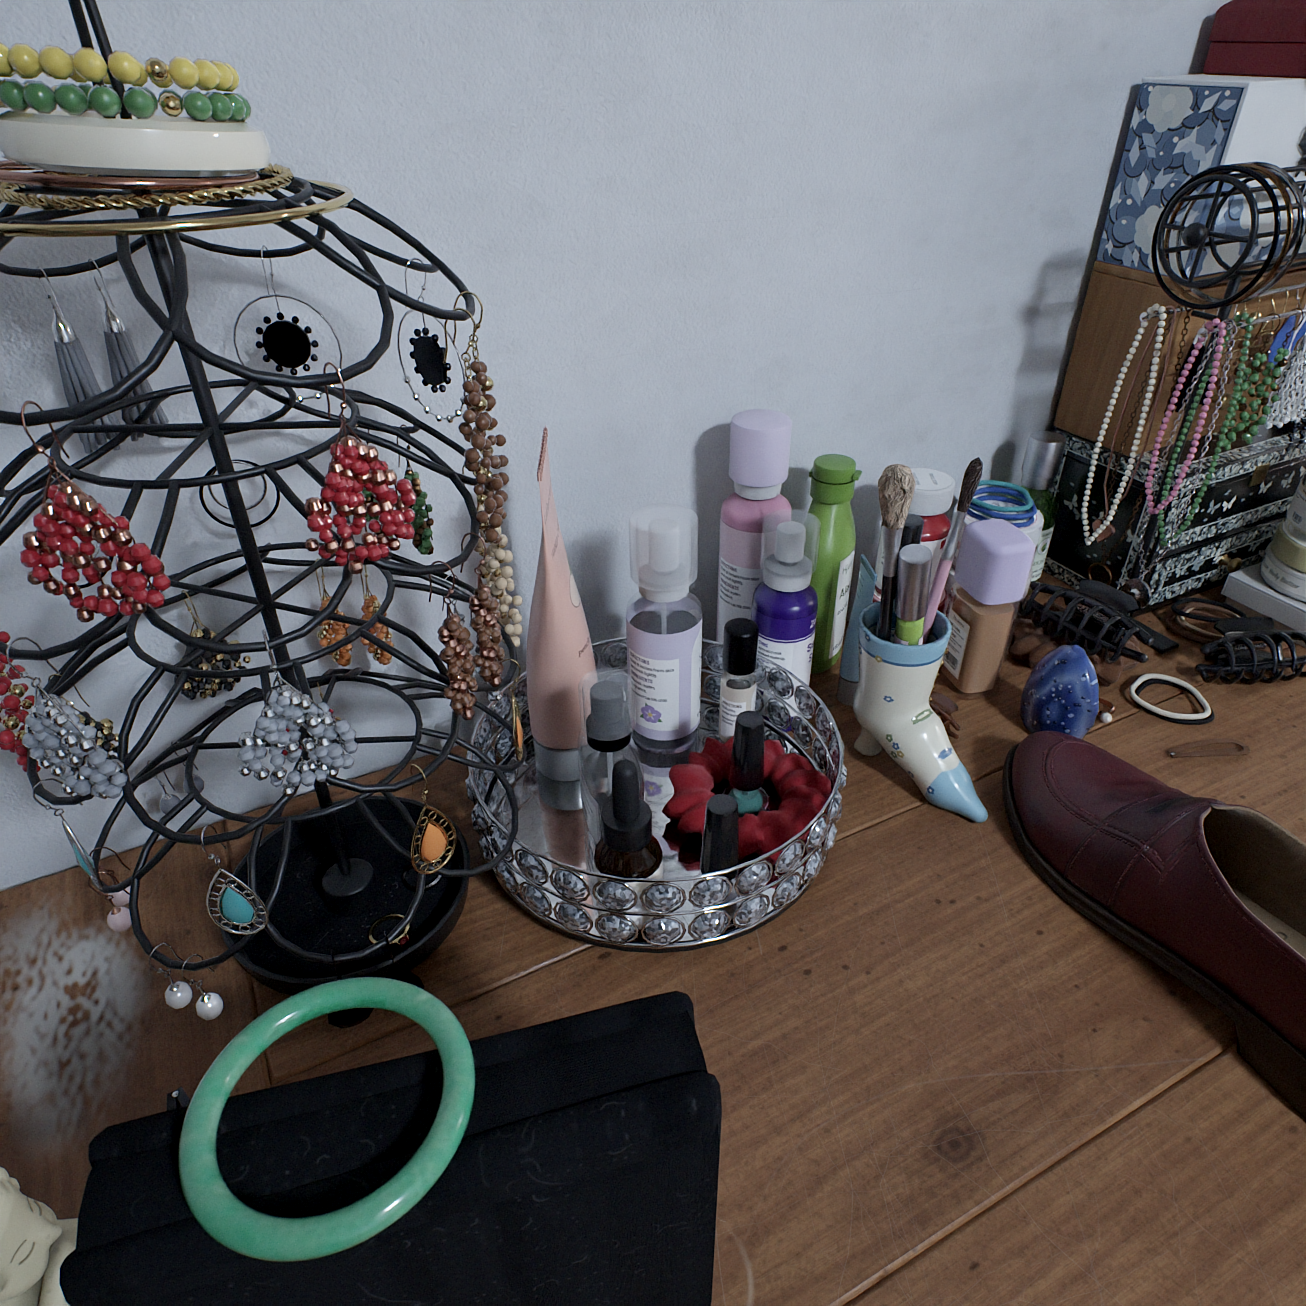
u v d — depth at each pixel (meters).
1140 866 0.439
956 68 0.531
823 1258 0.344
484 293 0.469
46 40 0.347
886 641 0.502
